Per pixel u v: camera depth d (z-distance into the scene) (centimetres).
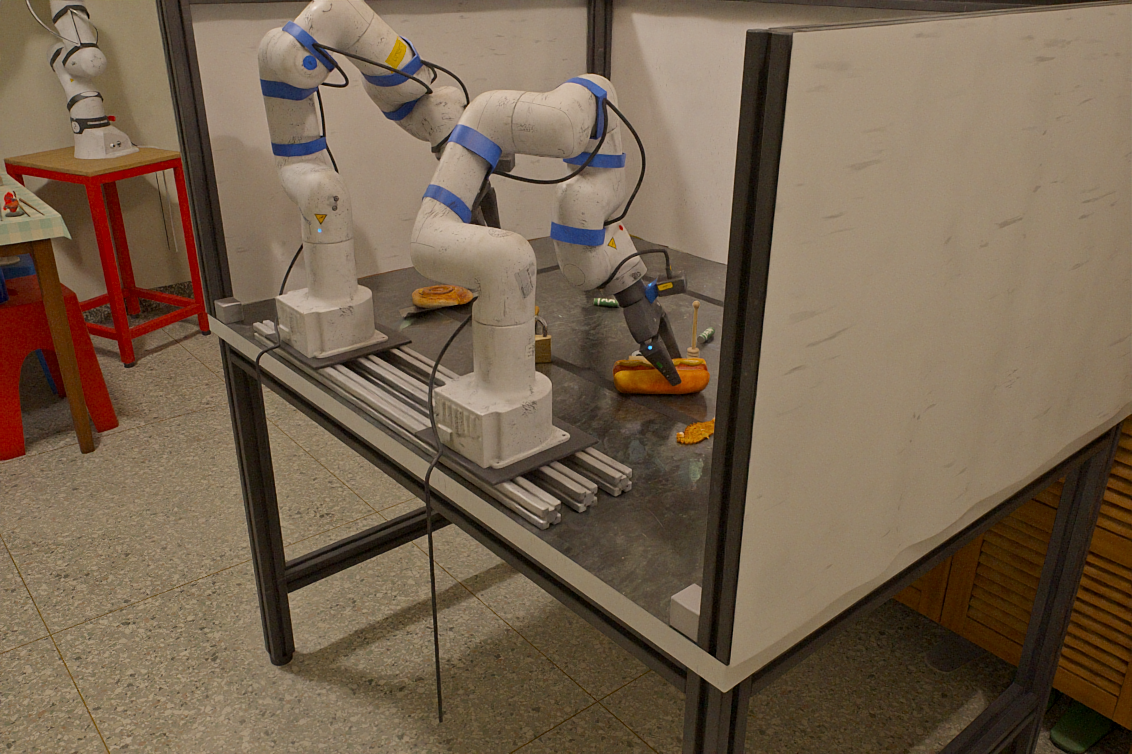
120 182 392.6
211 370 359.9
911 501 109.3
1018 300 110.0
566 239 134.0
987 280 102.2
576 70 222.5
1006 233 101.3
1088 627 178.7
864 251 84.2
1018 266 106.6
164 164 357.0
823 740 194.4
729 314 81.1
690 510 119.4
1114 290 128.6
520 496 116.5
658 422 141.5
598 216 132.7
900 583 117.5
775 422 84.1
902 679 210.9
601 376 156.5
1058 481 177.0
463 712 200.5
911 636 224.0
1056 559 165.5
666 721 198.7
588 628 225.4
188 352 375.5
